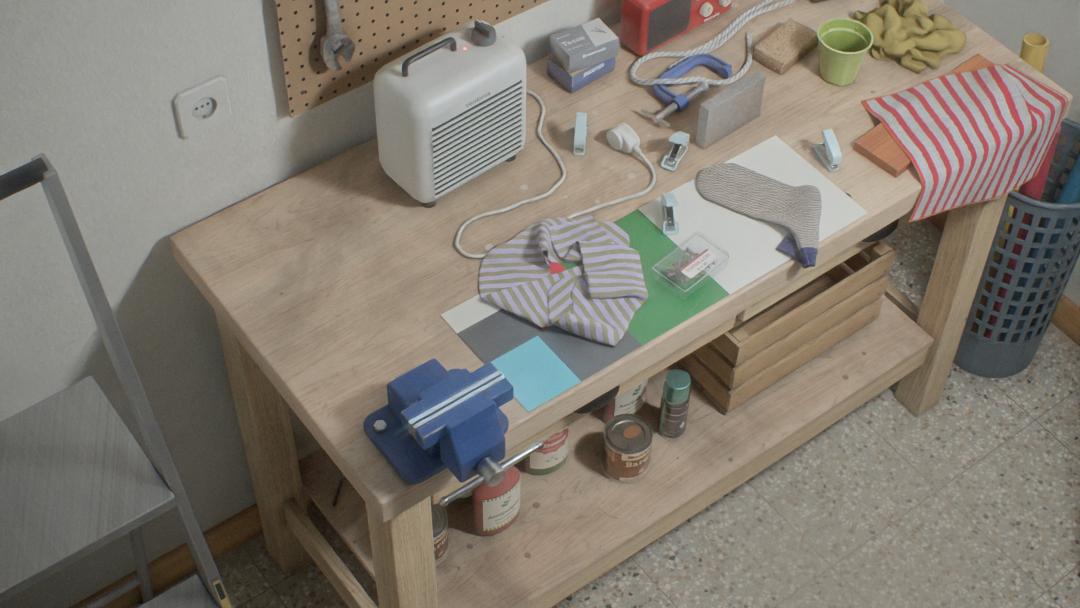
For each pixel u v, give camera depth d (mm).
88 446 2169
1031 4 3096
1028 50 2915
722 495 2947
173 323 2543
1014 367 3333
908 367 3130
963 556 3055
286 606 2958
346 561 3027
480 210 2429
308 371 2215
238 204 2429
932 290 3039
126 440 2178
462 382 2048
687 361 2995
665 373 3034
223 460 2861
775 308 3132
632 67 2645
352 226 2402
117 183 2275
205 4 2167
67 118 2140
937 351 3115
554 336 2264
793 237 2390
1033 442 3241
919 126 2547
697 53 2673
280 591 2979
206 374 2677
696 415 2969
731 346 2830
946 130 2542
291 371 2214
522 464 2888
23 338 2350
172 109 2252
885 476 3180
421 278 2334
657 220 2420
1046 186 3299
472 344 2251
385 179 2470
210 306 2574
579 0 2665
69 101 2124
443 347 2248
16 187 1861
